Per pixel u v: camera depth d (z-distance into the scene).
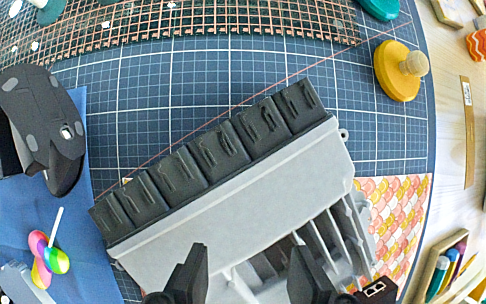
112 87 0.148
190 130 0.160
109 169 0.154
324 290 0.061
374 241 0.180
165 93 0.155
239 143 0.123
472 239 0.242
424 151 0.191
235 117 0.121
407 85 0.164
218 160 0.122
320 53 0.166
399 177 0.186
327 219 0.146
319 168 0.129
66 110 0.127
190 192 0.121
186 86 0.156
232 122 0.122
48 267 0.130
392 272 0.200
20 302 0.129
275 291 0.156
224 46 0.157
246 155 0.124
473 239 0.243
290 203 0.129
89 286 0.158
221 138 0.120
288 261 0.162
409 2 0.175
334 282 0.156
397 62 0.160
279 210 0.129
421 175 0.191
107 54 0.145
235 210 0.125
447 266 0.192
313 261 0.081
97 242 0.157
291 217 0.130
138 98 0.152
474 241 0.245
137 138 0.155
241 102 0.163
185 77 0.156
